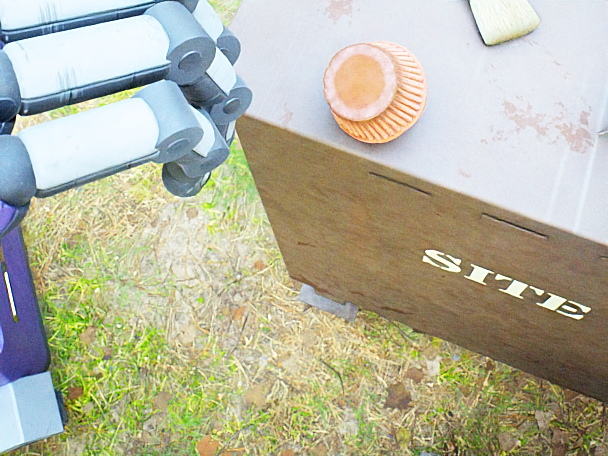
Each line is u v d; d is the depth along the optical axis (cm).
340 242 87.1
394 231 74.8
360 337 129.1
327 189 71.6
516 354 102.7
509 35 59.4
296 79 59.2
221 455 120.0
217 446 120.6
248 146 70.0
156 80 30.9
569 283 67.4
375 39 60.8
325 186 71.1
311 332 129.6
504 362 111.0
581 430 120.0
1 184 24.7
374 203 69.6
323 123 57.1
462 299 87.7
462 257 73.3
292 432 121.6
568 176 54.3
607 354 83.9
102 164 27.0
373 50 51.3
